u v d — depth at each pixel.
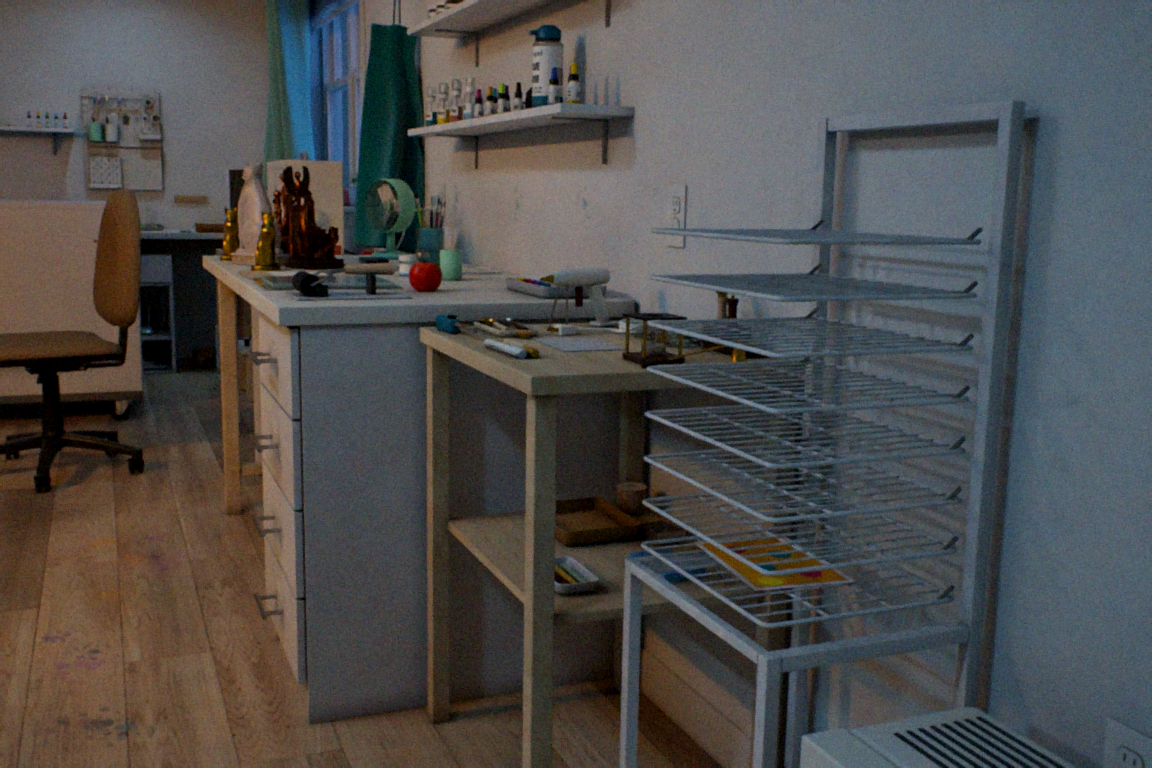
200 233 6.157
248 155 6.764
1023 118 1.294
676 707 2.216
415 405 2.167
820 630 1.763
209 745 2.098
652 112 2.211
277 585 2.381
